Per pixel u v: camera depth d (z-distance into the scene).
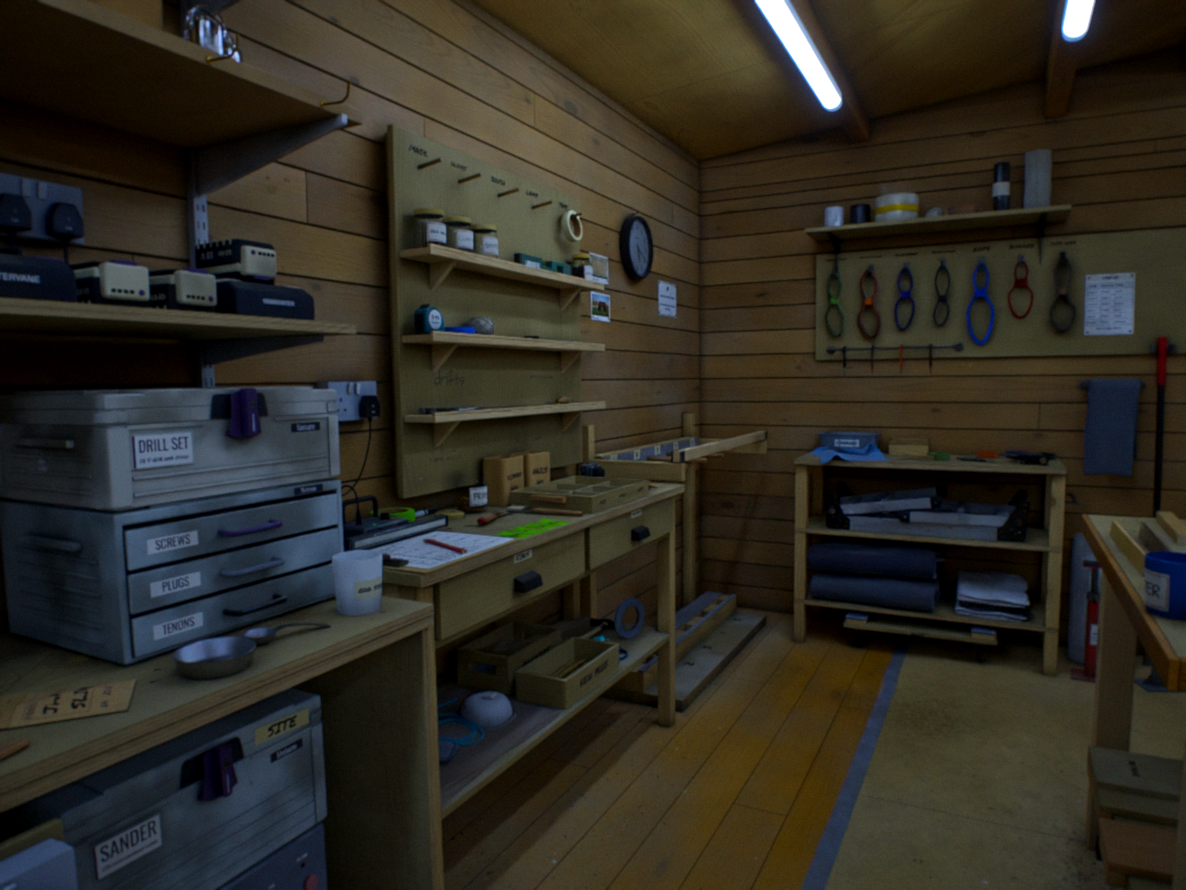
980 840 1.879
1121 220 3.011
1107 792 1.598
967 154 3.244
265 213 1.564
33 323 0.980
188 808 1.016
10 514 1.106
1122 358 3.049
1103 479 3.114
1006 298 3.206
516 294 2.277
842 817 1.996
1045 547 2.880
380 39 1.835
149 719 0.855
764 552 3.798
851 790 2.128
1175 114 2.899
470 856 1.854
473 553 1.520
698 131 3.361
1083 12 2.073
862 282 3.418
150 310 0.997
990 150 3.203
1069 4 2.066
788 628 3.537
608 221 2.931
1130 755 1.723
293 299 1.228
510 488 2.128
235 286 1.143
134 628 1.009
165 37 0.969
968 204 3.084
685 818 2.007
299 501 1.250
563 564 1.849
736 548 3.863
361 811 1.392
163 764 0.985
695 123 3.262
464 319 2.060
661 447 3.241
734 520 3.856
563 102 2.607
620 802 2.090
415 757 1.319
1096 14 2.562
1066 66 2.568
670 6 2.279
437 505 2.082
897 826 1.949
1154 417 3.015
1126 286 3.005
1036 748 2.342
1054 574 2.875
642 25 2.378
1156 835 1.434
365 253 1.817
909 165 3.353
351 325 1.313
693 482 3.691
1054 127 3.089
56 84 1.071
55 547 1.036
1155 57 2.911
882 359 3.473
